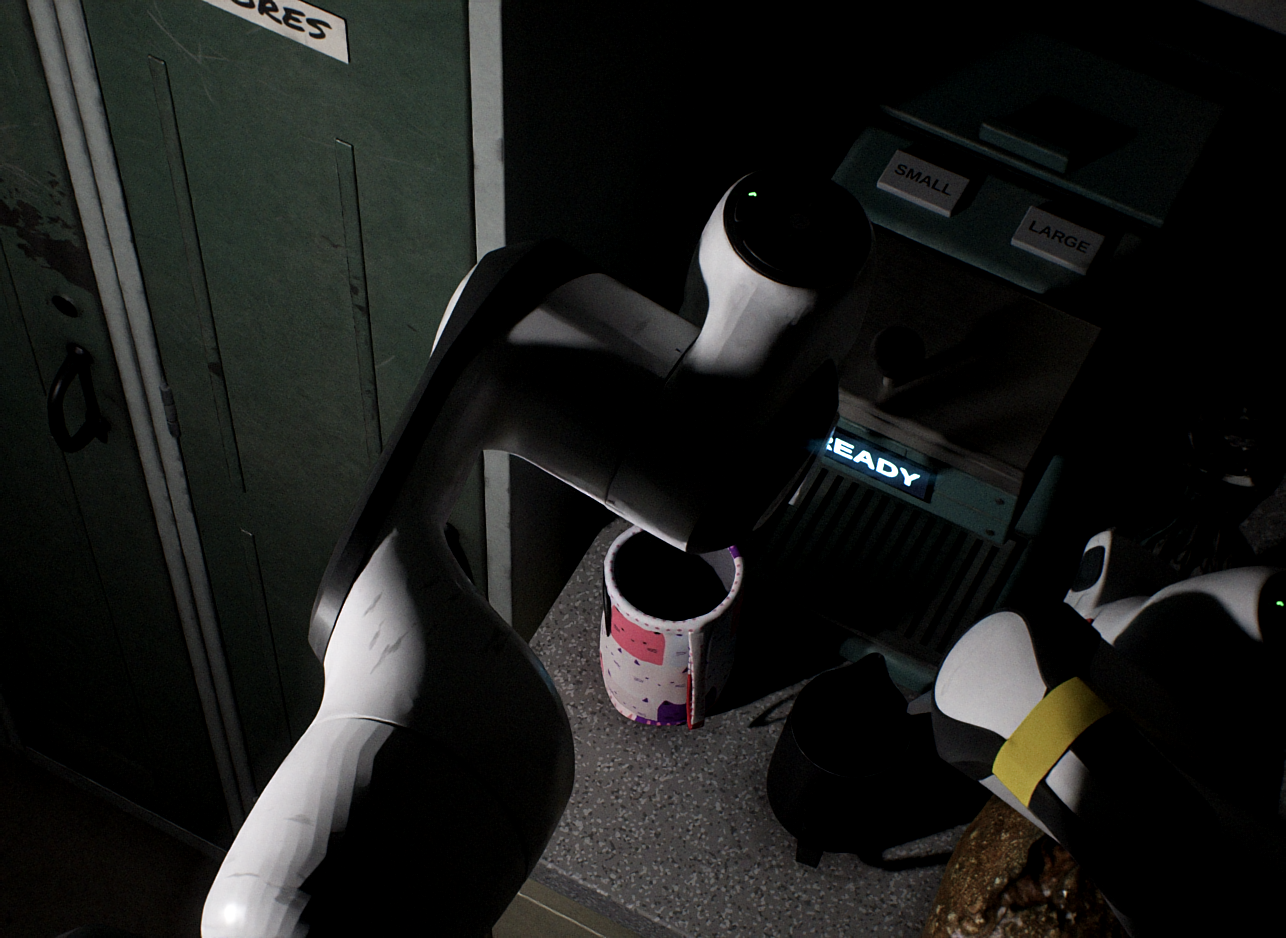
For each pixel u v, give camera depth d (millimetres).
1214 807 1162
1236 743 1316
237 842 1048
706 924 1711
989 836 1667
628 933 1873
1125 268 1602
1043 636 1299
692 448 1206
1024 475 1532
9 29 1577
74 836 2731
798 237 1207
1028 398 1555
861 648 1777
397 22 1371
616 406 1212
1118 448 1891
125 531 2109
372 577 1121
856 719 1758
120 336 1832
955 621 1776
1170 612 1369
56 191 1710
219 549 2042
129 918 2686
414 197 1497
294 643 2116
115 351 1855
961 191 1625
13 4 1552
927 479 1584
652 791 1758
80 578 2243
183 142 1579
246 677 2230
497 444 1250
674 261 1846
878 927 1710
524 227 1506
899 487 1606
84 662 2408
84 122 1620
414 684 1072
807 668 1804
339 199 1540
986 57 1676
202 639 2215
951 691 1322
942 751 1330
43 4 1535
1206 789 1181
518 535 1790
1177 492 1873
